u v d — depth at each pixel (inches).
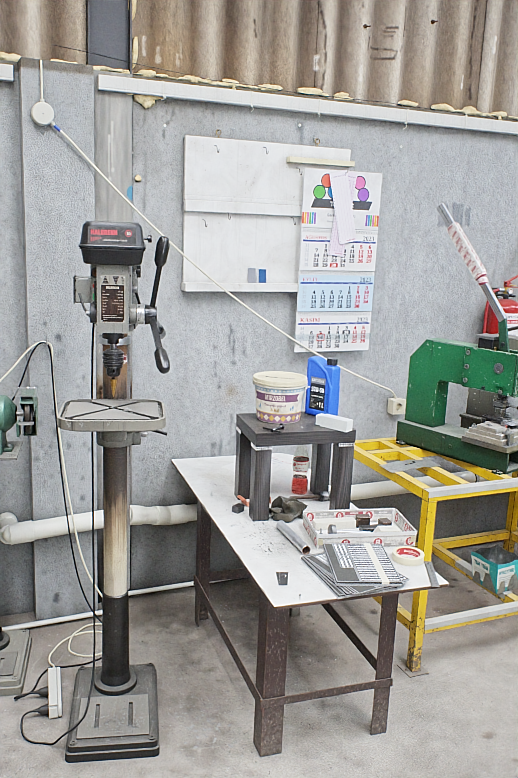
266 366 135.74
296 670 114.85
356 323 138.06
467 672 116.18
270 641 92.30
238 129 124.10
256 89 124.47
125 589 102.46
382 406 147.51
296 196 129.49
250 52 123.53
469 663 118.63
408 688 111.50
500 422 120.75
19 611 127.84
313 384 112.34
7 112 110.16
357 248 134.50
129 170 118.18
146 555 134.78
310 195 128.84
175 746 97.17
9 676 106.56
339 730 101.57
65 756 93.70
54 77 108.01
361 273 136.23
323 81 129.42
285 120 126.90
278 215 129.40
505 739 101.14
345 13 130.06
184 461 130.72
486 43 140.65
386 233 139.28
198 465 128.89
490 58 141.14
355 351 142.32
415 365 130.67
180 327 127.78
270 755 96.21
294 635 124.63
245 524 104.47
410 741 99.97
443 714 105.84
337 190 130.00
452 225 123.13
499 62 144.20
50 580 124.66
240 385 134.56
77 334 117.41
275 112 125.91
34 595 125.99
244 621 128.37
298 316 133.12
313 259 131.63
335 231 131.77
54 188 111.33
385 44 133.53
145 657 116.62
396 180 137.64
